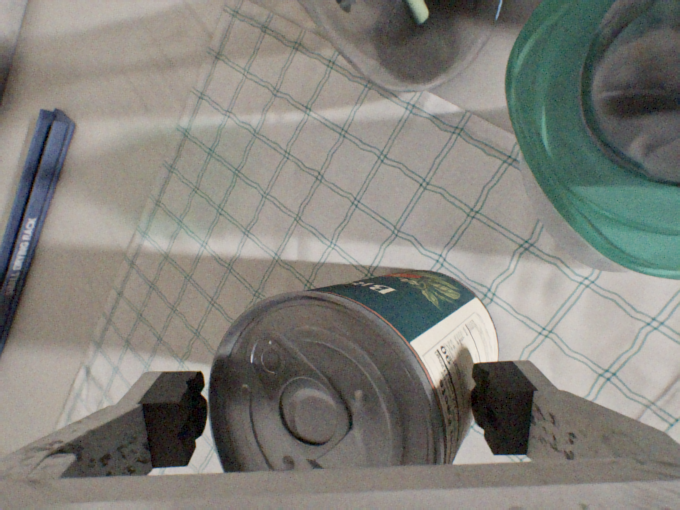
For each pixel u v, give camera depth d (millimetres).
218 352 112
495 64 172
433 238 186
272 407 107
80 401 326
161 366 278
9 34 355
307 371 101
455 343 115
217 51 246
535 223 166
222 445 115
